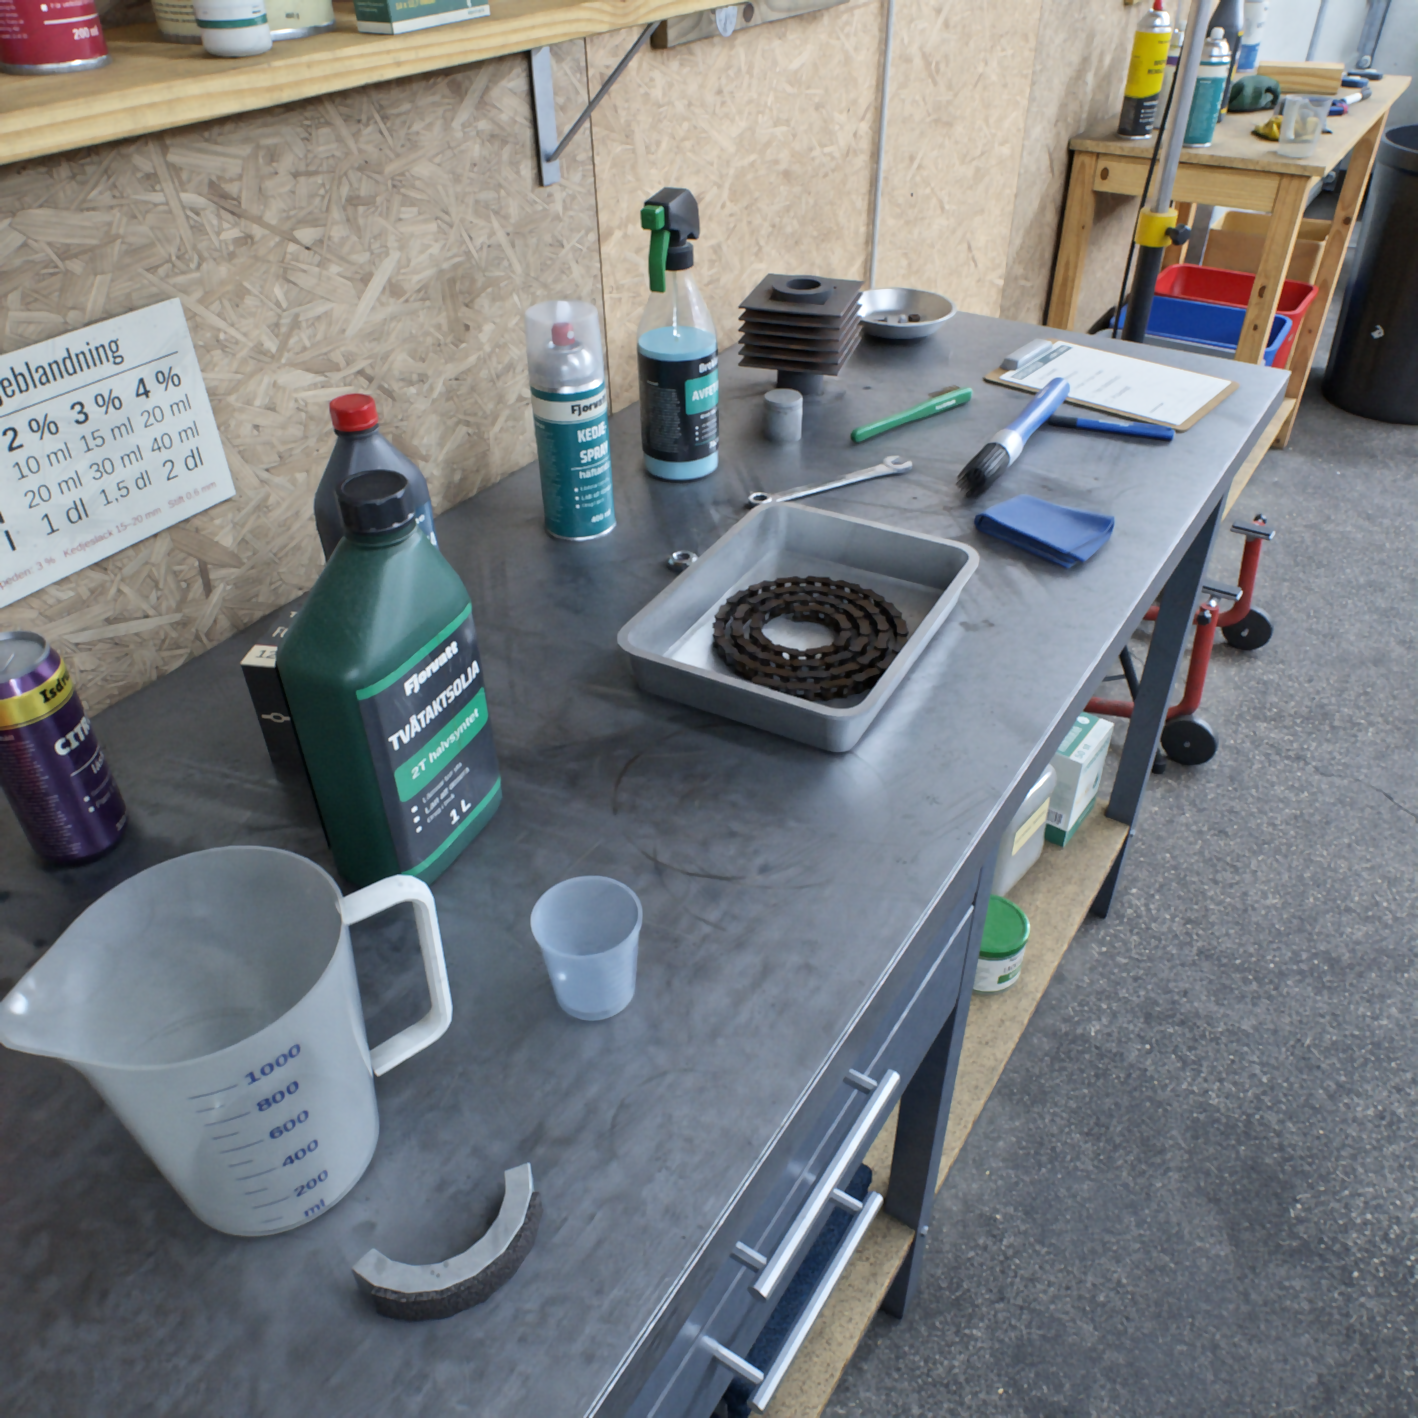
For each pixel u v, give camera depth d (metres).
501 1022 0.631
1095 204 2.495
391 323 0.976
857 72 1.483
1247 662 2.396
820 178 1.491
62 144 0.526
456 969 0.660
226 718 0.850
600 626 0.939
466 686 0.687
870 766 0.795
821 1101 0.620
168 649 0.895
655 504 1.105
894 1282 1.323
